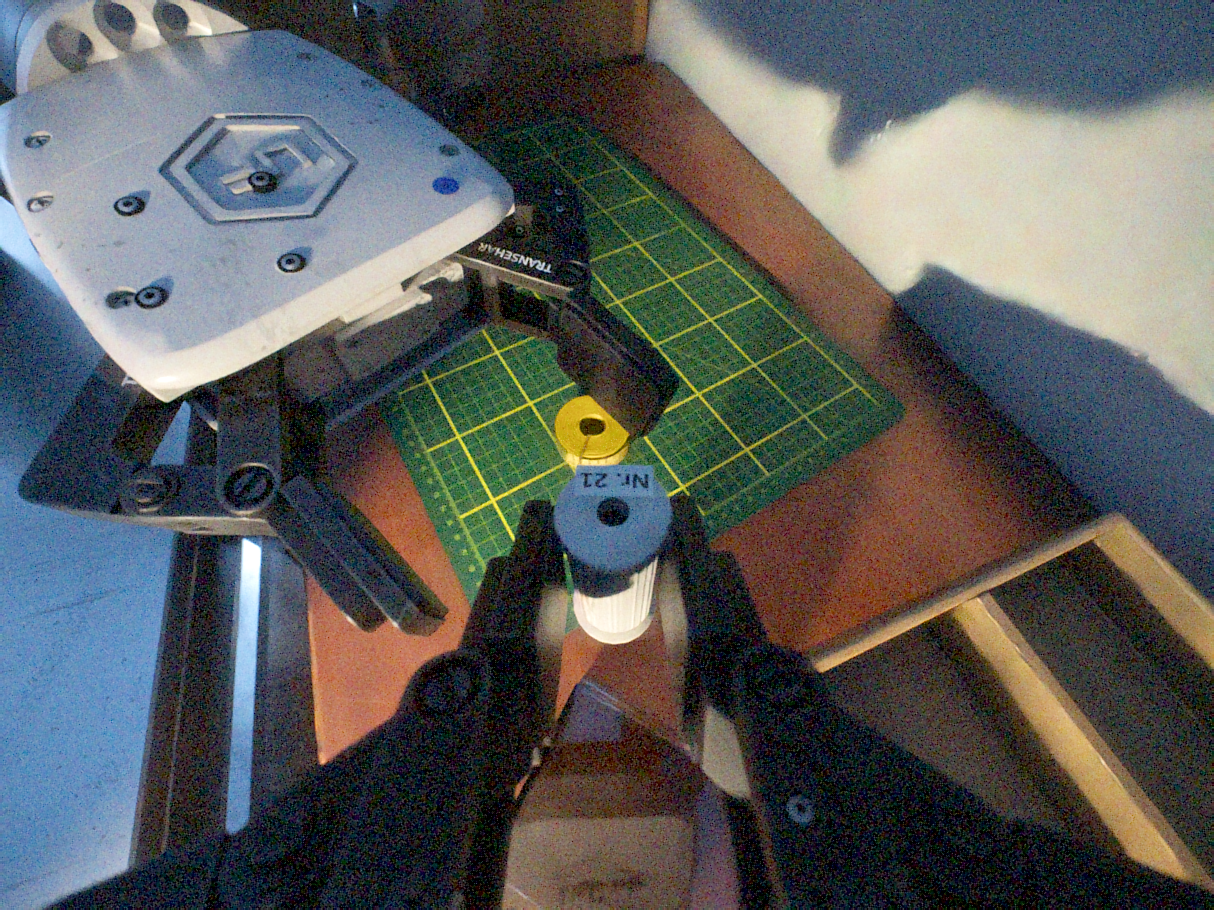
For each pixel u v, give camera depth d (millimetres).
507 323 150
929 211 319
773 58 402
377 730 62
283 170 111
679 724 81
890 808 52
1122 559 175
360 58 488
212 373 93
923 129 306
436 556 249
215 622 263
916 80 301
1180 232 215
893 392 315
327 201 110
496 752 64
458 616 234
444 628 231
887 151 333
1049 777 151
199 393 129
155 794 200
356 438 283
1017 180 267
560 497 96
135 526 251
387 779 51
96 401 104
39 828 188
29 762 198
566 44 546
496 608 71
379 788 51
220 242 100
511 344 320
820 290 363
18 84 113
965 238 303
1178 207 213
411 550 250
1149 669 177
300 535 98
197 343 91
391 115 126
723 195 421
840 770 51
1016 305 287
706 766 70
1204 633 159
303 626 1015
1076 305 259
